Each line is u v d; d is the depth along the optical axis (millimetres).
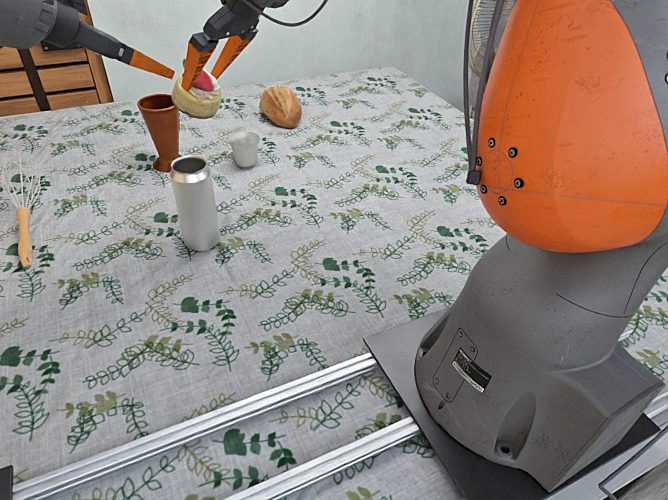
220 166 1089
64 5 569
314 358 696
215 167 1085
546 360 485
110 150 1120
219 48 1572
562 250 389
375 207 995
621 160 328
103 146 1132
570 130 329
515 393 520
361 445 581
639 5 310
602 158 329
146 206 959
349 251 883
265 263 847
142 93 1549
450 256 887
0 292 765
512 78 358
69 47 1379
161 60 1514
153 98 1017
